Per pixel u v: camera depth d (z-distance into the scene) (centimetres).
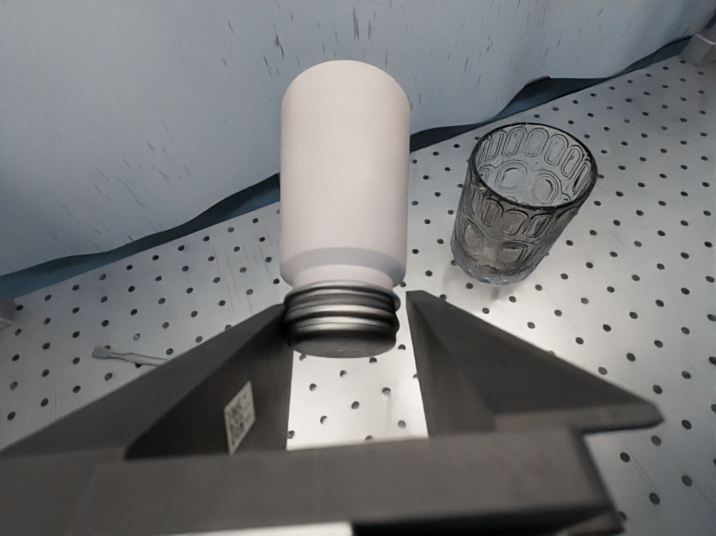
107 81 25.5
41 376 30.3
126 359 29.8
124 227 35.0
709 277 30.2
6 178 27.1
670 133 38.1
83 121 26.4
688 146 37.1
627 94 41.5
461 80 36.4
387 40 30.3
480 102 38.9
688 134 37.8
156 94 28.1
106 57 24.6
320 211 11.6
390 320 11.3
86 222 32.7
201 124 31.6
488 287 31.1
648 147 37.4
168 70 27.3
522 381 5.1
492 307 30.2
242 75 29.8
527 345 6.5
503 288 31.0
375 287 11.1
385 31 29.5
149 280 34.2
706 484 23.2
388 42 30.5
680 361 27.0
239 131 33.7
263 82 30.9
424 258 33.0
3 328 32.9
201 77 28.6
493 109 40.5
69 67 23.8
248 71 29.8
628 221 33.2
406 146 14.3
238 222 36.8
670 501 22.9
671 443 24.5
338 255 11.2
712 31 41.7
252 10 26.1
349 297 10.9
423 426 26.2
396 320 11.6
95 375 30.0
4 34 21.2
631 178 35.6
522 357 6.0
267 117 33.9
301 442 26.3
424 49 33.2
